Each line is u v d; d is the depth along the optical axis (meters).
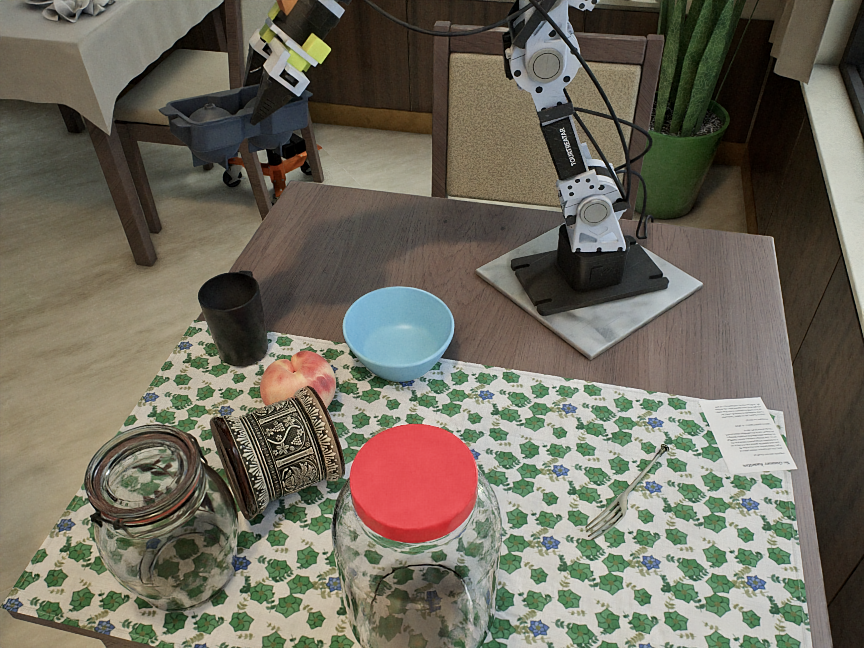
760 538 0.846
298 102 0.893
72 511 0.890
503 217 1.303
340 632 0.778
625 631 0.773
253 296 0.993
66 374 2.090
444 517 0.587
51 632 1.558
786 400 0.992
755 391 1.005
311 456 0.838
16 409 2.001
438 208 1.326
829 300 1.592
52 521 1.750
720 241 1.242
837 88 2.012
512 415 0.982
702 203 2.625
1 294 2.345
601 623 0.779
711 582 0.809
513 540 0.851
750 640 0.763
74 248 2.509
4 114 3.203
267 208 2.370
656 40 1.415
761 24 2.450
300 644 0.770
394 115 2.985
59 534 0.868
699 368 1.037
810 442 1.579
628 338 1.082
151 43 2.163
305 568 0.831
